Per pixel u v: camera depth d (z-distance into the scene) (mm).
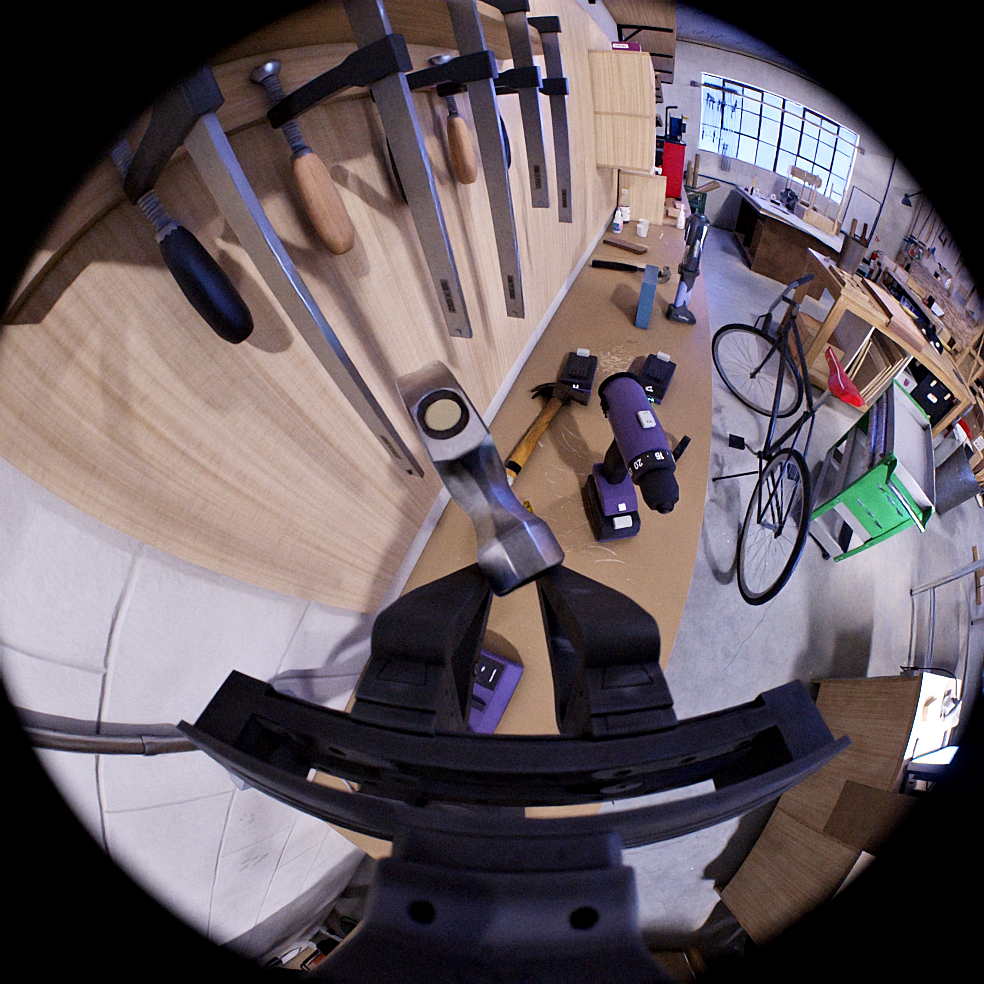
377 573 437
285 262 83
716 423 1594
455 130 192
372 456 355
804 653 943
